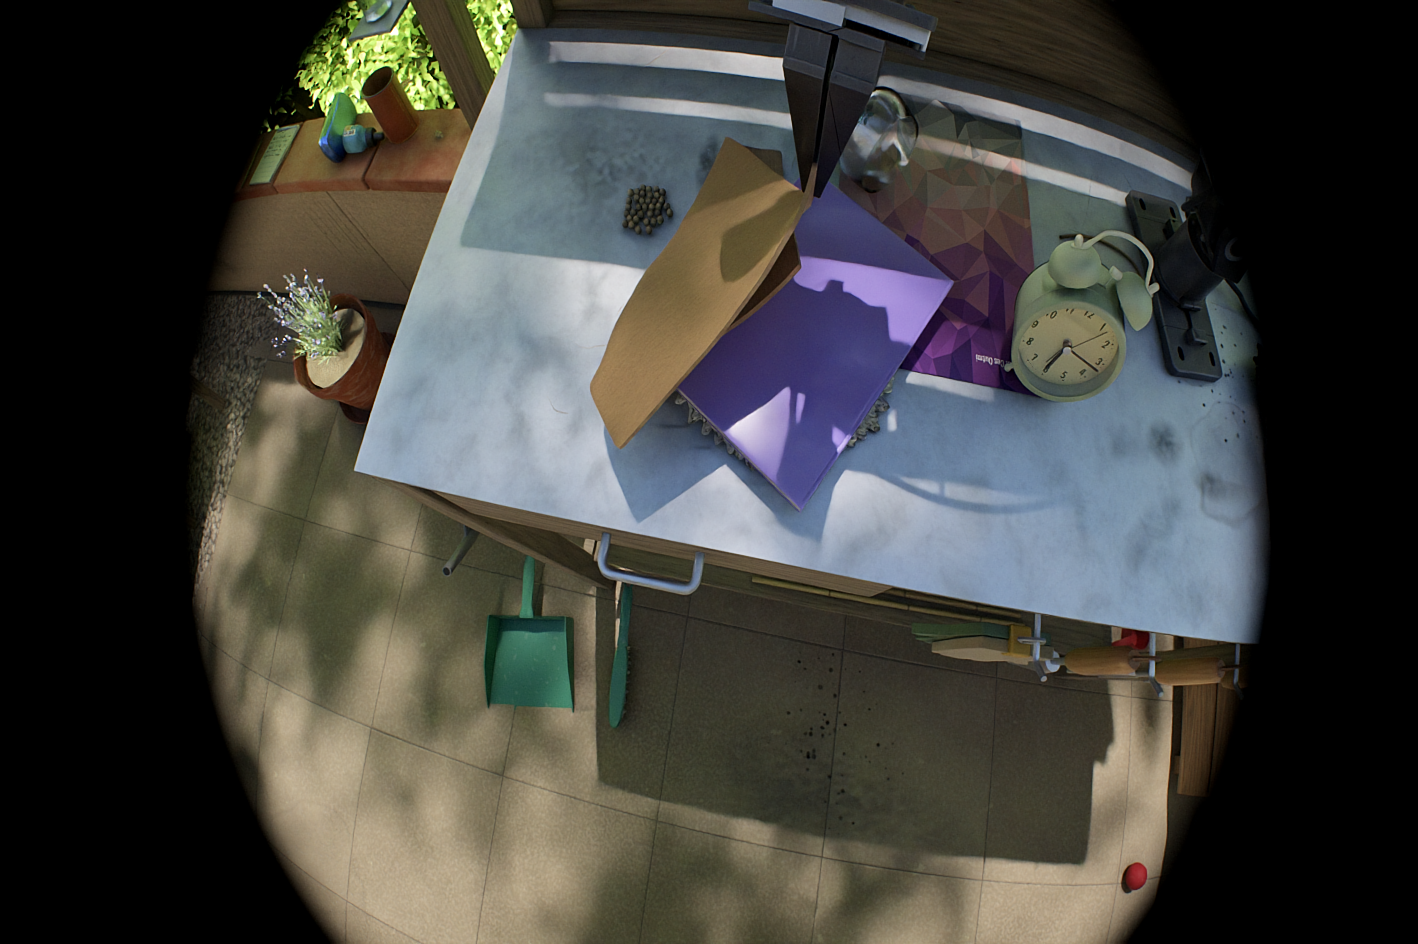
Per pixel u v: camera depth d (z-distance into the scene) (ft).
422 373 1.472
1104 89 1.666
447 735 3.770
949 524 1.319
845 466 1.366
